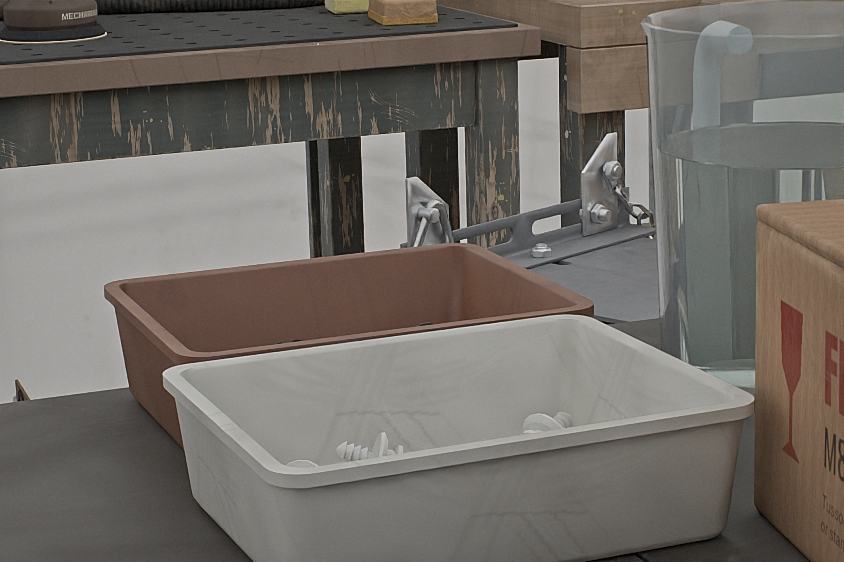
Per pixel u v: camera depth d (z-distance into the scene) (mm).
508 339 726
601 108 2409
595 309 1615
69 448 751
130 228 3297
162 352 735
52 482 714
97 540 658
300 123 2332
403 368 712
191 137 2289
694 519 634
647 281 1701
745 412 627
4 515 683
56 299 3274
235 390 690
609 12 2388
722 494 636
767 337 642
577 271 1742
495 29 2376
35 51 2263
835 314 586
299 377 698
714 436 628
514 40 2374
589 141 2463
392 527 593
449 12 2530
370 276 843
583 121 2455
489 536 607
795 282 615
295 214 3390
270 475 579
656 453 621
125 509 685
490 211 2429
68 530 667
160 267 3330
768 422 647
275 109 2318
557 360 734
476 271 841
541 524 613
